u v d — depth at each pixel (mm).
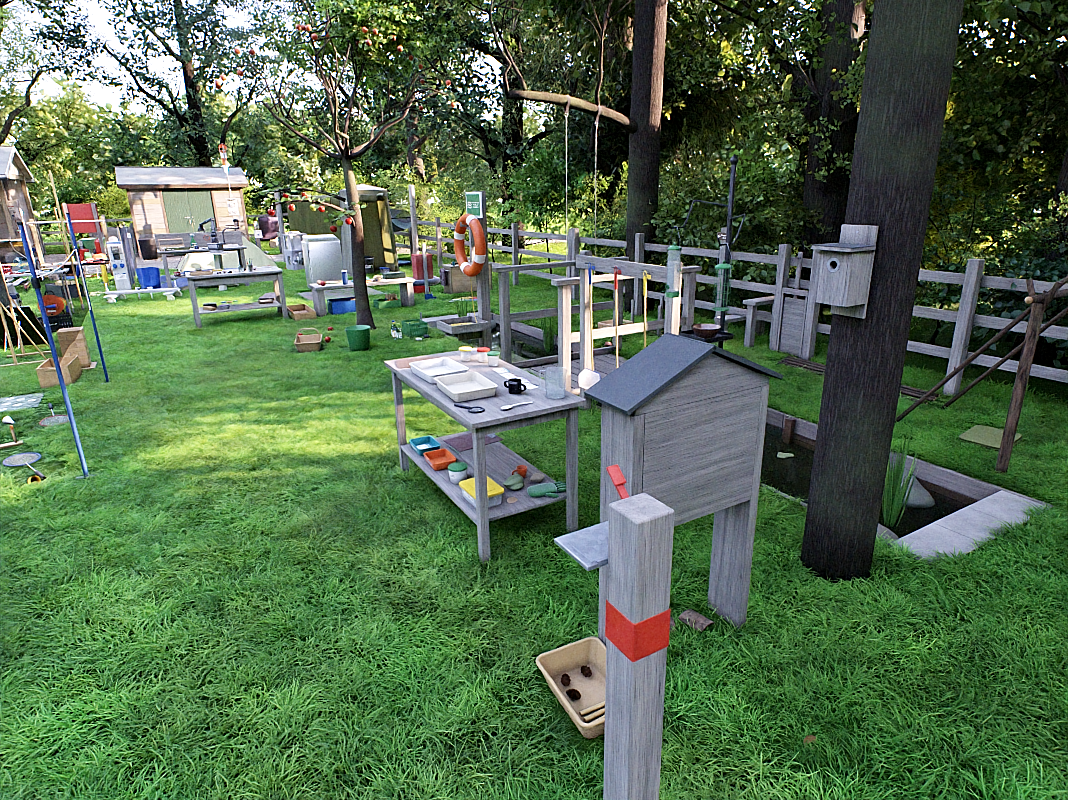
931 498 3943
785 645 2473
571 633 2590
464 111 16099
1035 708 2187
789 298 6707
